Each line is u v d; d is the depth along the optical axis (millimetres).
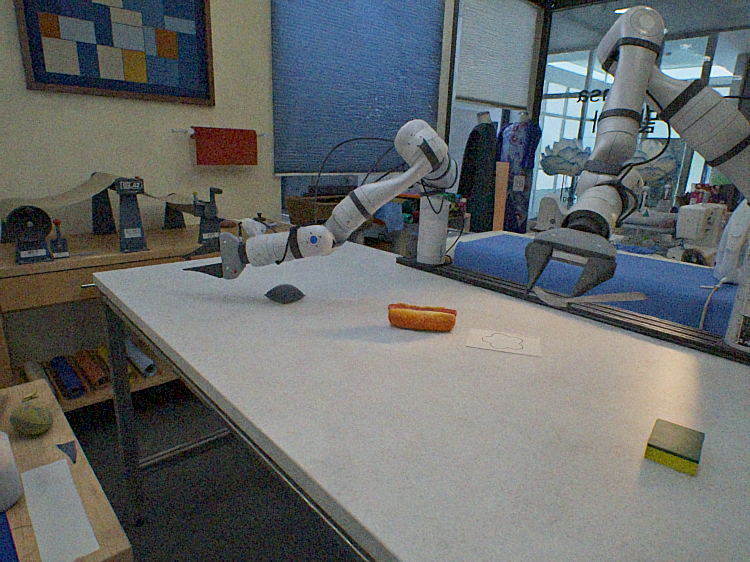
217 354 866
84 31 2104
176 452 1608
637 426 687
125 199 1901
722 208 2392
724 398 778
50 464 759
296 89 2876
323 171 3141
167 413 2227
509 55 4271
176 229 2469
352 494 531
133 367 2241
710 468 599
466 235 2079
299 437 630
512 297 1277
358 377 801
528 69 4529
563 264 1569
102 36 2154
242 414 683
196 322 1015
